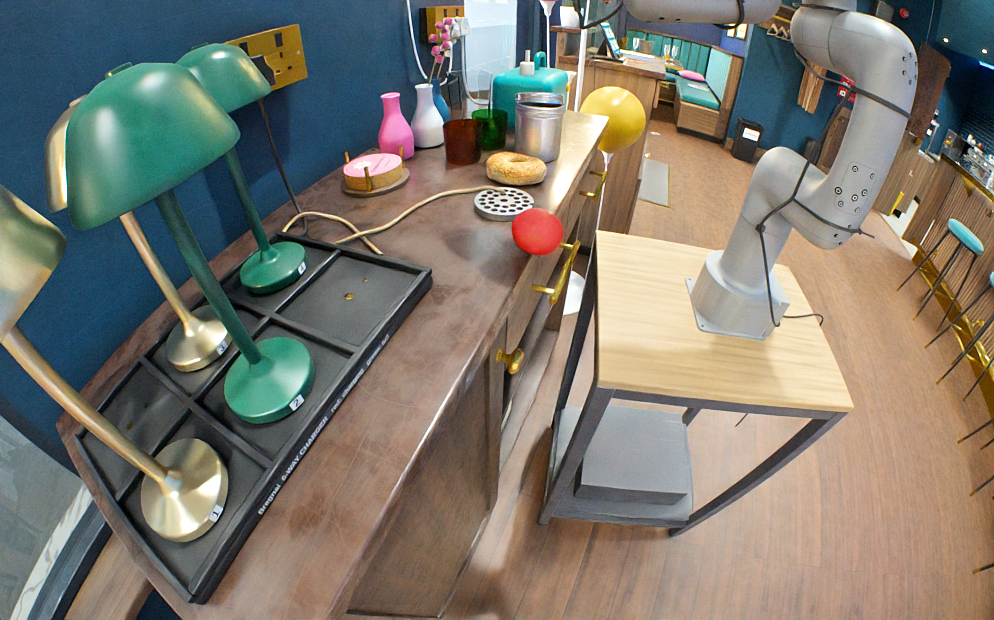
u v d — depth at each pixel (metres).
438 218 0.493
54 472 0.303
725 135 3.426
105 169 0.102
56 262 0.091
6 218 0.064
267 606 0.179
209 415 0.256
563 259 1.207
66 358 0.262
